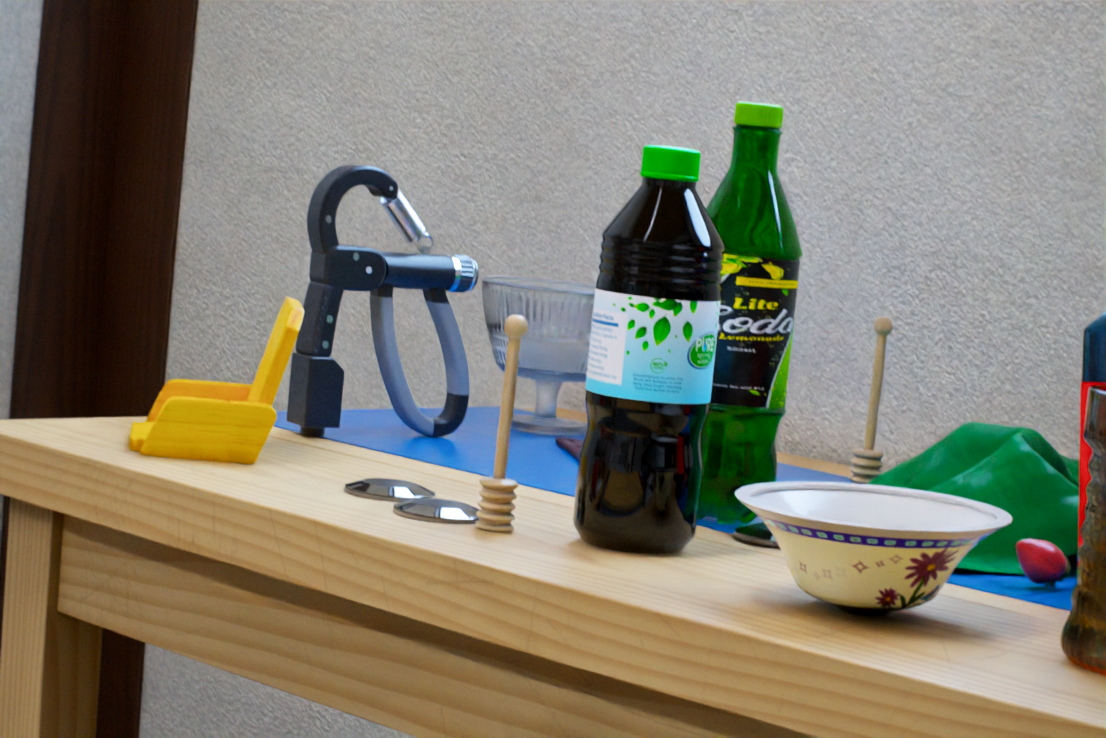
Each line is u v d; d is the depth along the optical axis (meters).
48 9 2.155
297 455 1.467
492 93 1.918
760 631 1.068
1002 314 1.606
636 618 1.102
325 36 2.049
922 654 1.050
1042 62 1.581
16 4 2.135
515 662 1.204
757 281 1.331
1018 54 1.594
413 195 1.979
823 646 1.048
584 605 1.123
